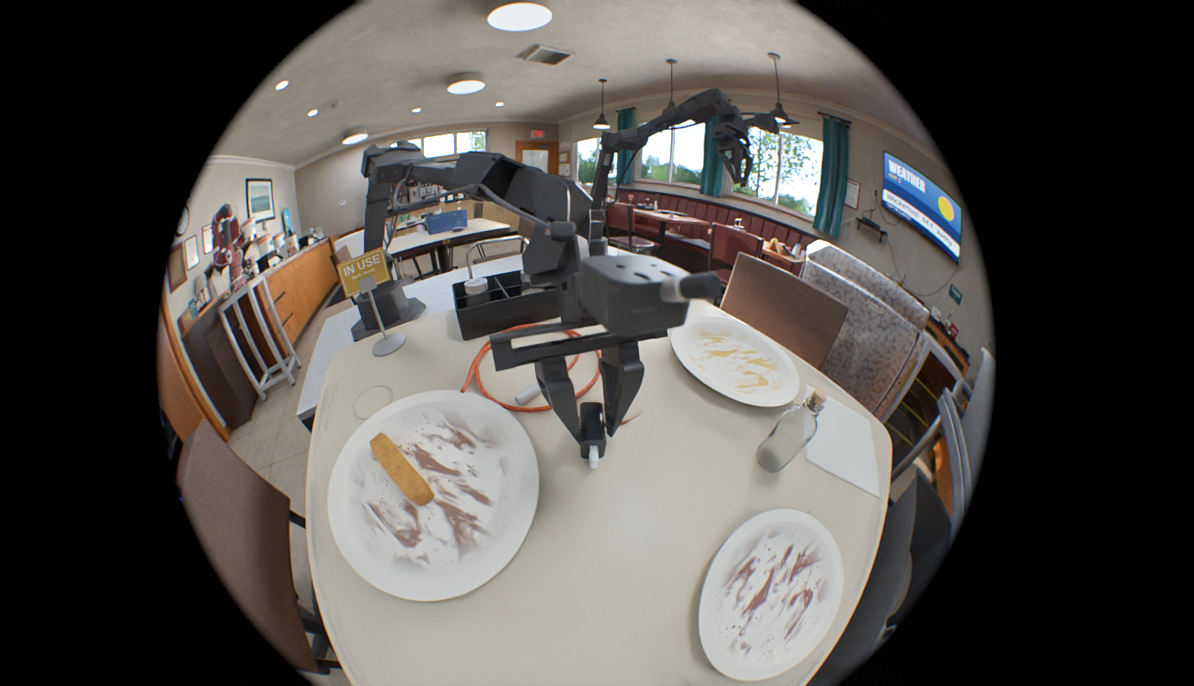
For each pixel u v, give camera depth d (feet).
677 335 1.232
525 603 0.410
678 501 0.632
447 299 1.998
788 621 0.246
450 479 0.663
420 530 0.519
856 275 1.608
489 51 3.618
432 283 2.340
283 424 3.035
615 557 0.514
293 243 5.245
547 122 13.199
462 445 0.766
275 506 0.578
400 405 0.817
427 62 3.201
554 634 0.348
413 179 0.736
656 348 1.232
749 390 0.985
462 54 3.403
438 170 0.664
